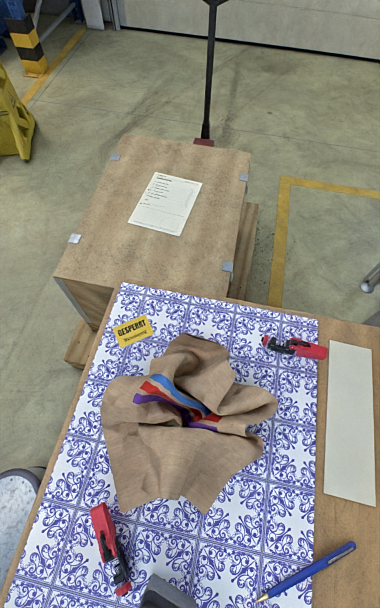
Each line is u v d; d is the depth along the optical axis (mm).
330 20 2802
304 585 361
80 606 348
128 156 1318
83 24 3253
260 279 1799
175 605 310
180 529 384
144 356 487
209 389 390
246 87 2748
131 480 404
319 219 2028
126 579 343
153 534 381
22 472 1092
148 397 384
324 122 2530
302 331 513
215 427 386
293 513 394
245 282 1619
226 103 2624
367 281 1777
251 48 3086
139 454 421
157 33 3190
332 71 2914
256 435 415
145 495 398
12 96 2064
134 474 409
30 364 1536
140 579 360
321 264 1859
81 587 356
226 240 1115
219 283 1030
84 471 411
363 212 2067
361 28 2803
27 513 1034
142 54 2980
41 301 1702
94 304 1177
